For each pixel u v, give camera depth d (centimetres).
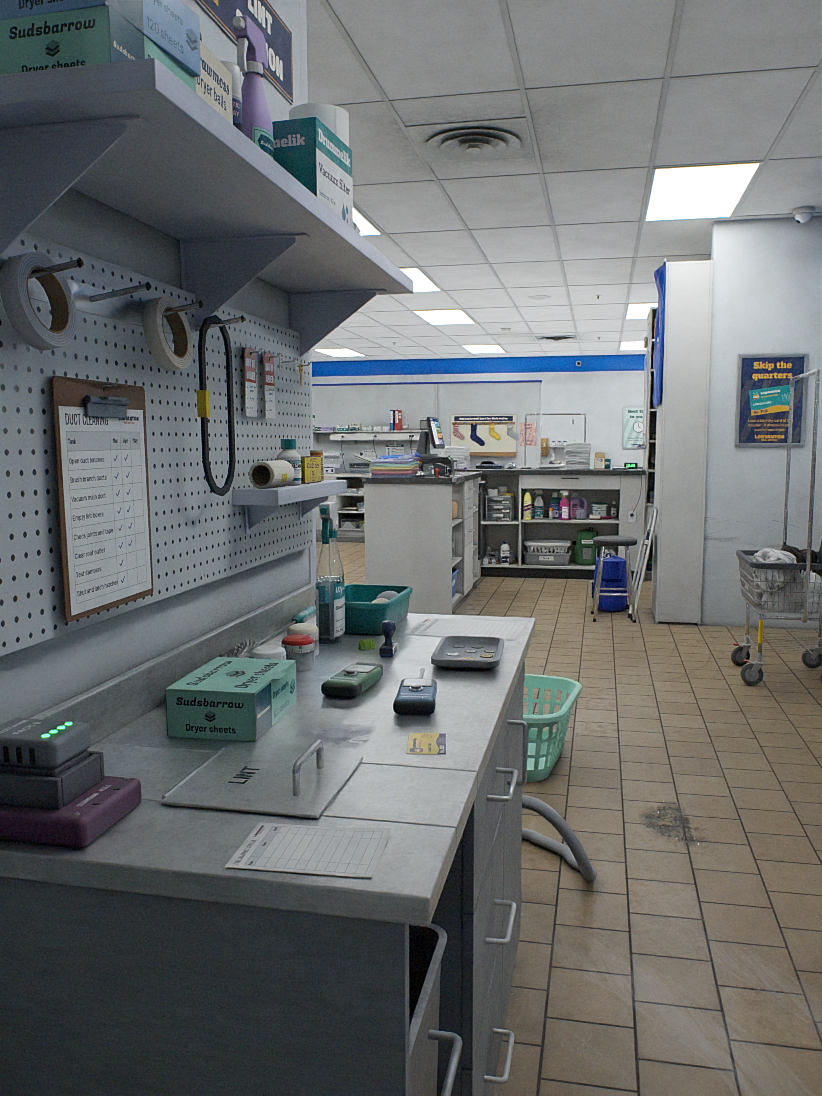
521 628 199.6
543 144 449.2
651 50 340.7
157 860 88.6
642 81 369.3
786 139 440.6
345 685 145.0
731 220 600.9
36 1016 92.9
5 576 104.1
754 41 332.5
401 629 199.5
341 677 148.5
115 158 106.4
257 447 180.1
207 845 91.9
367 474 1242.1
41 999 92.5
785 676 496.7
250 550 177.7
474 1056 137.0
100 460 121.0
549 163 479.8
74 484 115.1
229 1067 88.7
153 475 138.3
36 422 109.2
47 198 96.6
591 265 755.7
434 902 83.8
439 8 307.6
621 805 320.2
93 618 122.7
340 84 373.1
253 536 179.1
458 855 131.2
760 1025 197.8
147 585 134.3
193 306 133.2
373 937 83.6
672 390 621.1
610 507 875.3
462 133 431.1
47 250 110.5
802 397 605.0
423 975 128.1
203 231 143.4
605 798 326.7
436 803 102.7
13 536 105.4
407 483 658.5
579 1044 192.1
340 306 200.7
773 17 313.4
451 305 973.6
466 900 132.1
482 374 1566.0
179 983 88.7
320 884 83.7
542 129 427.6
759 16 312.7
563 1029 197.1
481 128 424.2
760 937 233.5
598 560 692.7
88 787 97.9
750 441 615.5
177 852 90.3
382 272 178.5
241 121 130.9
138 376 133.1
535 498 889.6
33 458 108.8
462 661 162.1
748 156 467.2
